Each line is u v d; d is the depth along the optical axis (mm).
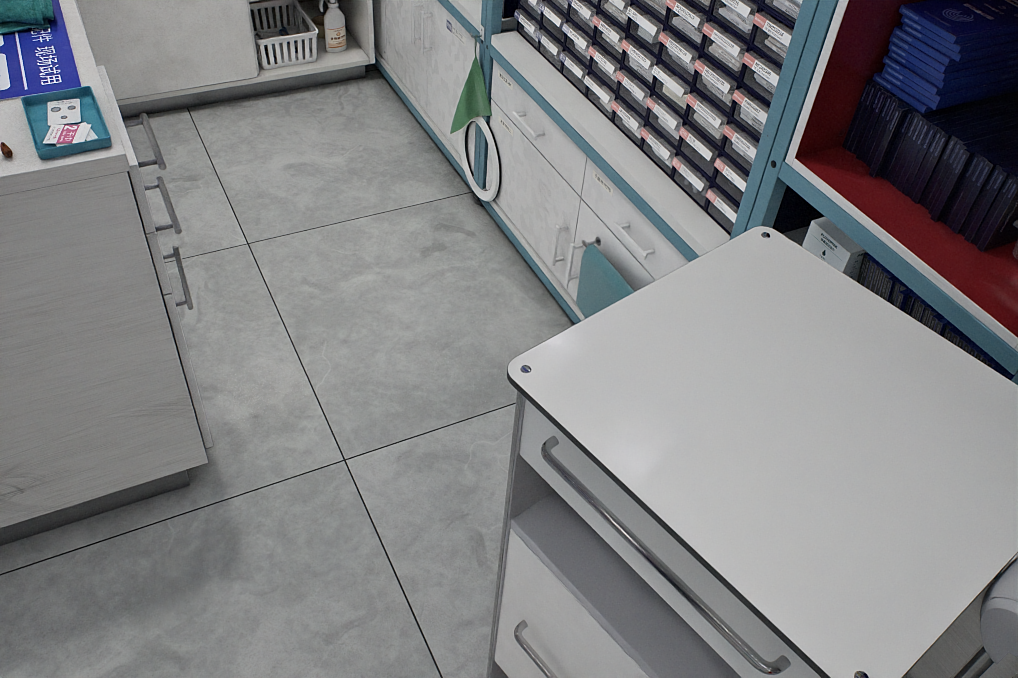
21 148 1257
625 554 907
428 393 2041
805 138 1336
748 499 808
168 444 1685
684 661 977
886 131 1284
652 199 1743
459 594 1680
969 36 1179
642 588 1038
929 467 850
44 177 1235
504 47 2155
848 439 869
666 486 813
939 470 848
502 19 2265
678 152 1739
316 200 2545
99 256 1355
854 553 774
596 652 1060
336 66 2950
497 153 2361
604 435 851
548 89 2020
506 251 2436
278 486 1828
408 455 1909
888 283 1427
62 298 1374
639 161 1828
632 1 1740
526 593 1154
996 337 1115
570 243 2061
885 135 1288
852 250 1457
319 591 1665
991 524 807
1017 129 1231
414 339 2165
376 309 2233
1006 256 1209
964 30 1184
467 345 2162
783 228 1670
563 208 2114
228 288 2252
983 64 1231
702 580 815
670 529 782
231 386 2016
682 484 816
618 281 1884
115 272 1387
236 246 2373
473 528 1787
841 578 755
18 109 1329
